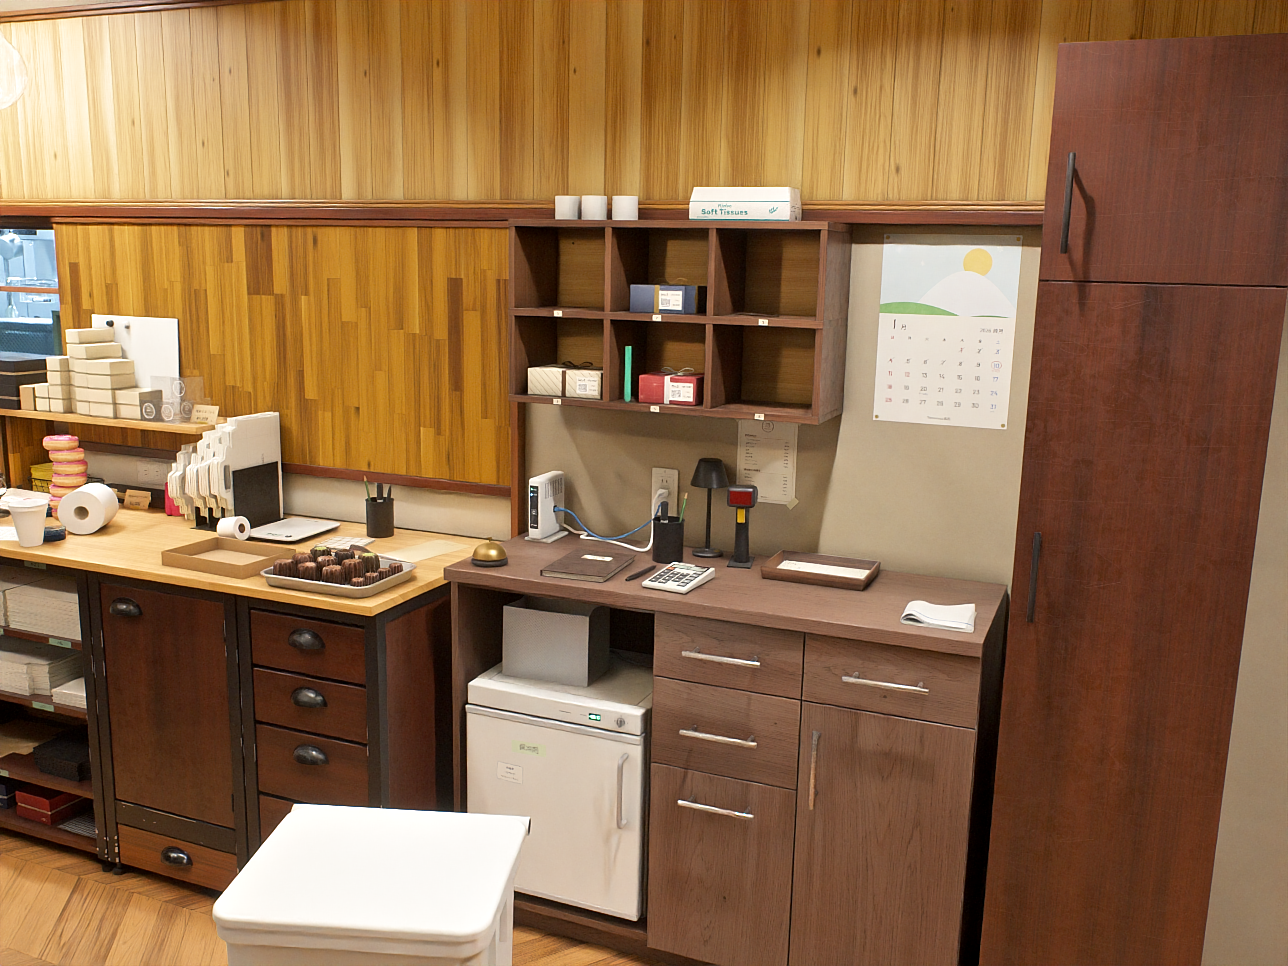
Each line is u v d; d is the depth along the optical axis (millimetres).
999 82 2440
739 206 2544
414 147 3006
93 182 3443
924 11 2473
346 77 3048
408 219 3027
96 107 3389
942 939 2357
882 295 2624
